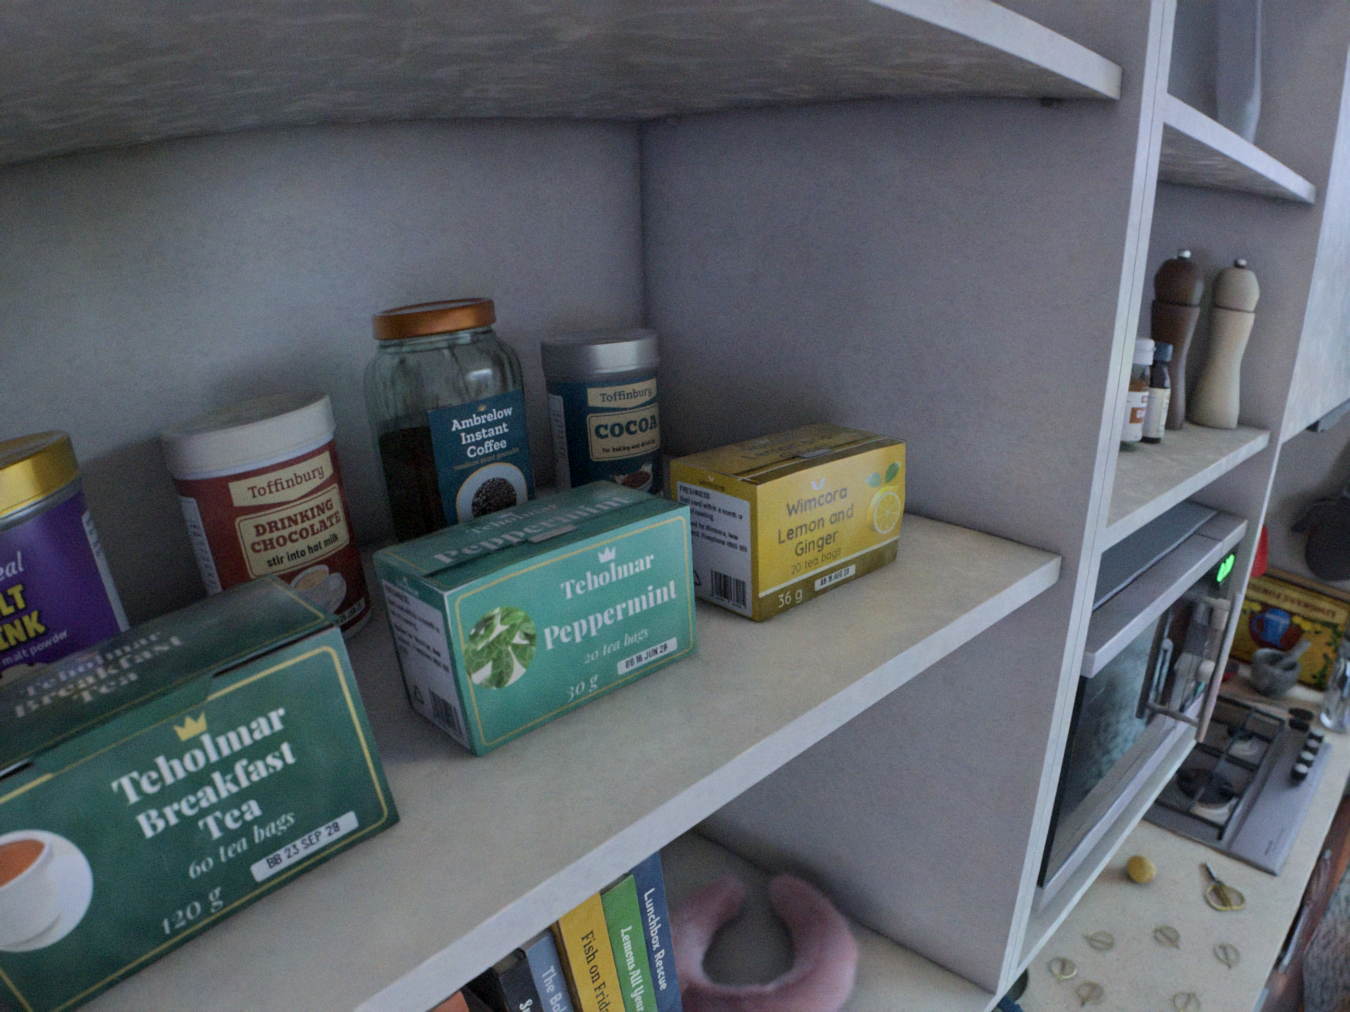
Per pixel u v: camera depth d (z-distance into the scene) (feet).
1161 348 2.440
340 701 0.845
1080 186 1.331
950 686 2.061
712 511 1.356
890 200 1.546
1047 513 1.699
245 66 0.718
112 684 0.697
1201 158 1.842
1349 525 6.282
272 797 0.816
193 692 0.703
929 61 1.041
